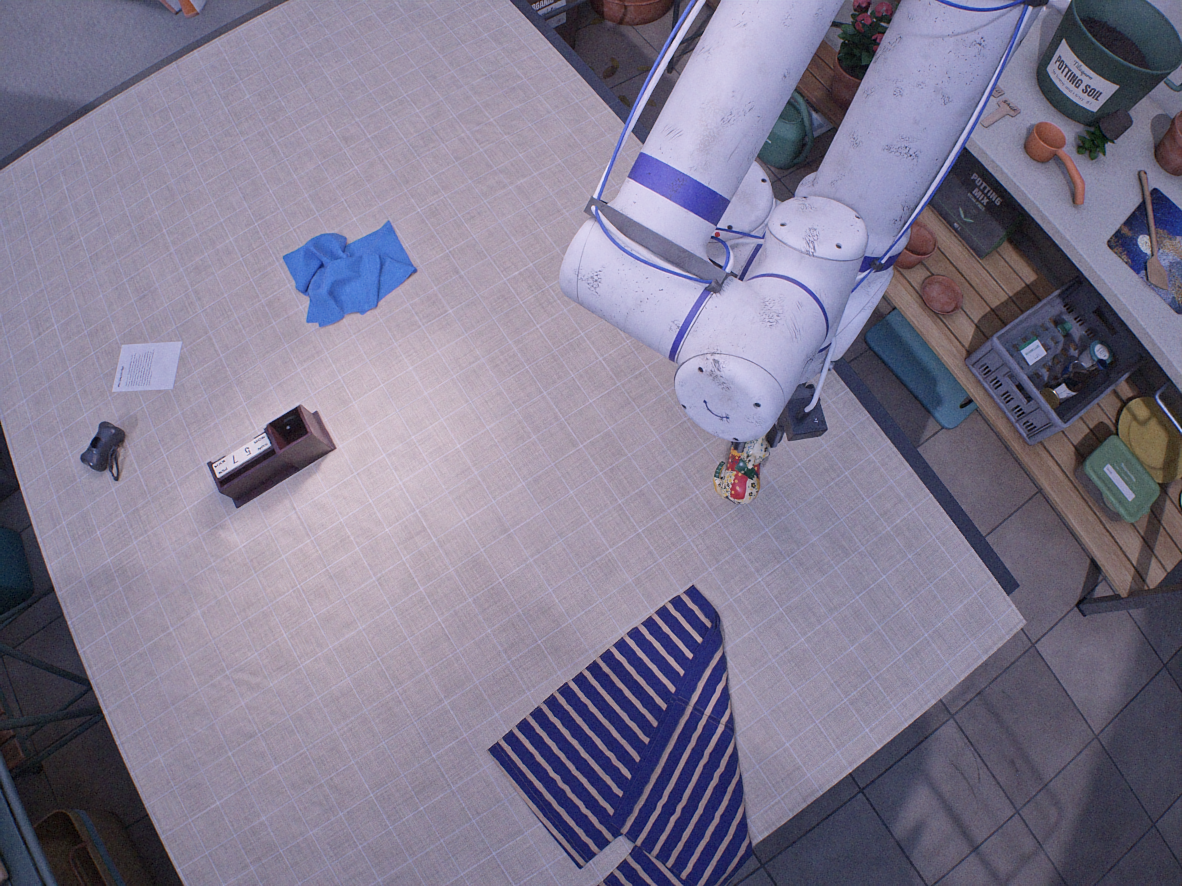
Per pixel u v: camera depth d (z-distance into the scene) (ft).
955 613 3.333
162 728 3.180
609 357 3.749
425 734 3.188
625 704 3.214
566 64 4.381
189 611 3.355
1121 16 4.099
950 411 6.618
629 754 3.147
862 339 6.949
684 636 3.305
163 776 3.111
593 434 3.622
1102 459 5.531
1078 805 5.586
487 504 3.516
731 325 1.990
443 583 3.399
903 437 3.617
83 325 3.851
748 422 1.980
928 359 6.783
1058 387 5.715
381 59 4.422
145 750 3.146
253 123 4.278
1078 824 5.535
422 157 4.160
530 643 3.313
